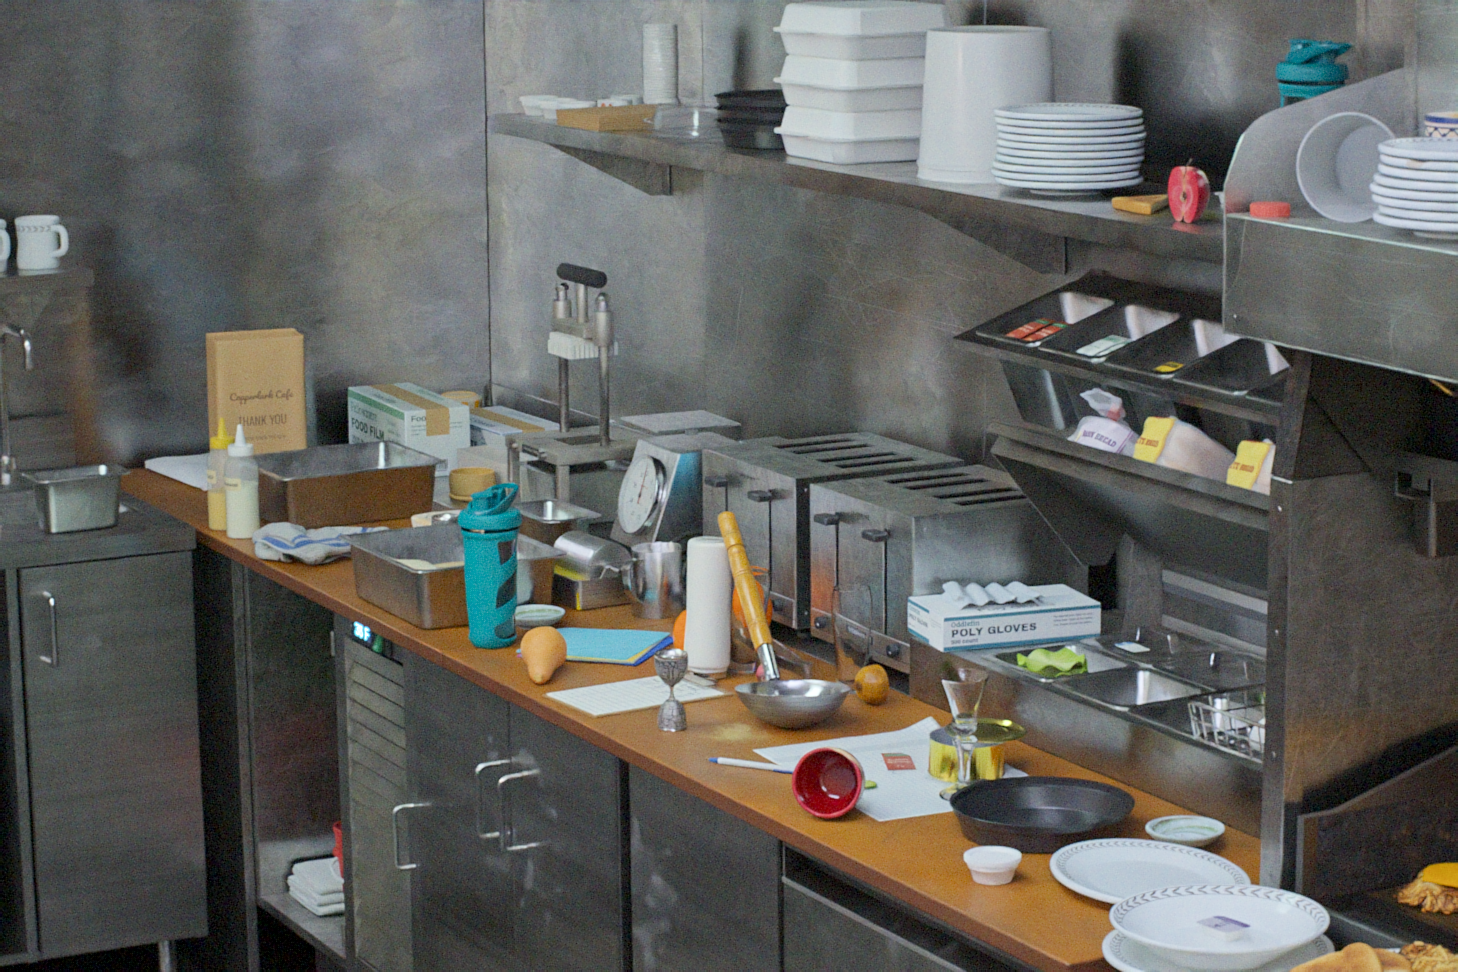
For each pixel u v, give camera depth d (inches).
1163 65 199.52
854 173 207.30
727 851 183.20
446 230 281.37
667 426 237.52
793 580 212.67
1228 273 150.10
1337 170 152.37
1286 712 155.41
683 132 234.34
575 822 199.47
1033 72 201.12
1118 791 174.43
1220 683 187.75
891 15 211.46
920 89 213.11
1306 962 146.24
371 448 258.44
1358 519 156.24
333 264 277.23
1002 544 202.71
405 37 277.09
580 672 205.90
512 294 280.03
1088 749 184.07
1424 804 158.16
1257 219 147.92
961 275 220.80
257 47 271.38
